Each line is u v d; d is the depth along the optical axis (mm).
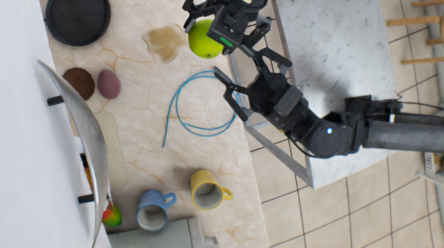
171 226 783
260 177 1673
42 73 277
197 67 840
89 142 271
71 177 270
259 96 522
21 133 204
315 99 824
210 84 838
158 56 840
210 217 825
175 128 834
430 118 541
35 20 294
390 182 1670
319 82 825
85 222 265
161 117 835
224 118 835
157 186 828
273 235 1659
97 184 266
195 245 668
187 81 838
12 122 196
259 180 1672
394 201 1665
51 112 272
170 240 714
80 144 747
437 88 1694
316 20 831
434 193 1667
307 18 831
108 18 821
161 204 744
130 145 832
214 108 836
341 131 439
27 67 247
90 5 828
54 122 272
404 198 1666
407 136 451
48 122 259
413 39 1704
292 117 497
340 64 827
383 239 1655
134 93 837
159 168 830
